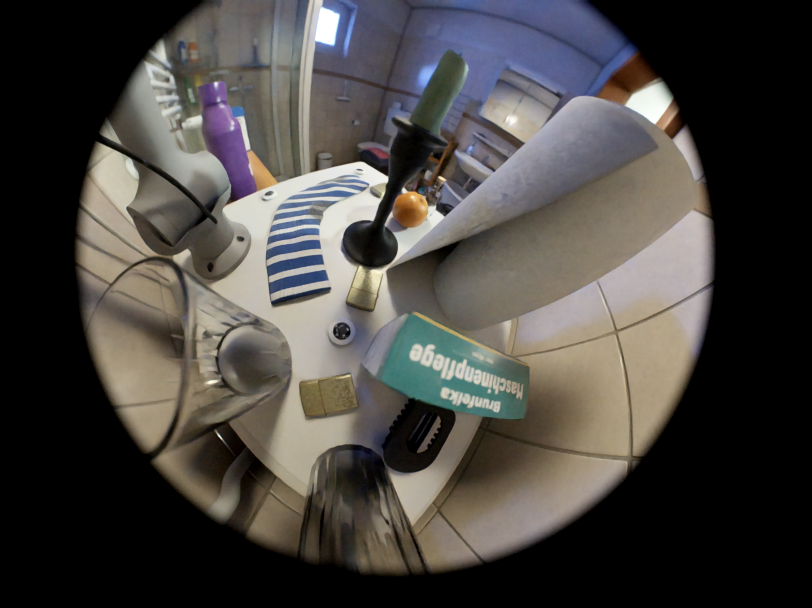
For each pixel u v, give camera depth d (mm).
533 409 110
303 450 70
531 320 249
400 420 104
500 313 145
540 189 66
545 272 92
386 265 233
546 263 89
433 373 68
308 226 217
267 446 59
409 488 62
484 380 71
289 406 94
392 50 988
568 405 74
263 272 164
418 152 114
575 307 161
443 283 210
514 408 60
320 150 1616
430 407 112
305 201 248
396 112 1537
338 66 880
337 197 282
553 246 81
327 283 182
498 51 579
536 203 69
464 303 175
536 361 170
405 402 130
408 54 1009
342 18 460
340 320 161
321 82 931
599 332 96
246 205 211
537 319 235
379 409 120
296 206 235
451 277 194
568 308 175
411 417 103
